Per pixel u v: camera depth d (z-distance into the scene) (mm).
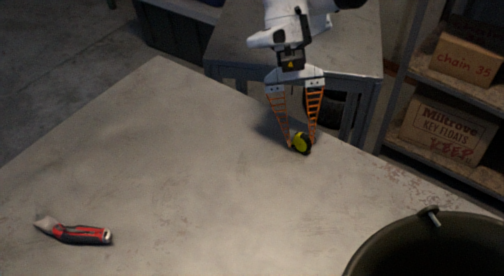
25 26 2551
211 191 810
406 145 1929
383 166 862
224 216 780
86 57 2402
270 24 735
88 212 773
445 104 1698
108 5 2676
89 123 897
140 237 748
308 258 739
